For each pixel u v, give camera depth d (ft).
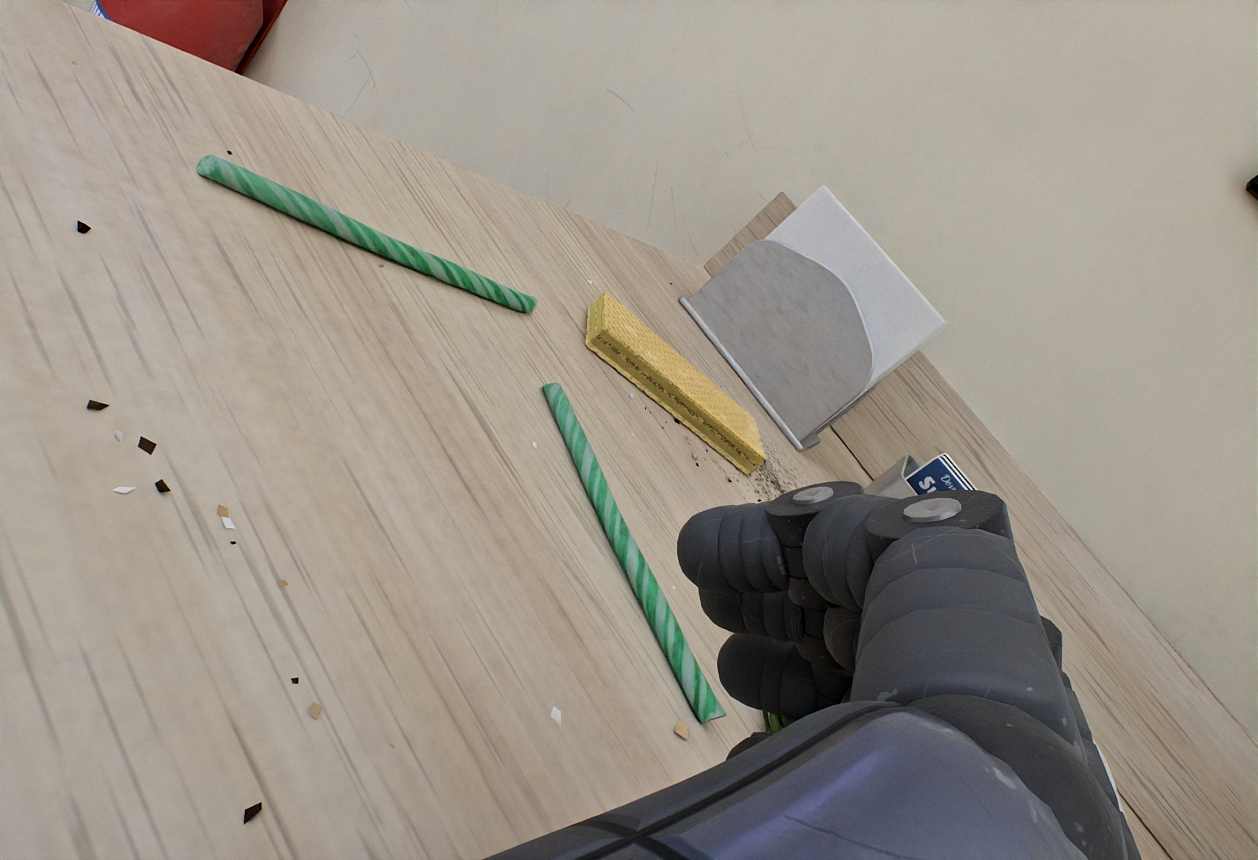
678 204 2.230
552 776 0.498
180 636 0.378
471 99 2.591
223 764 0.353
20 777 0.294
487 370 0.796
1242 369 1.606
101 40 0.666
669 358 1.145
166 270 0.539
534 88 2.463
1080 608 1.646
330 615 0.453
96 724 0.325
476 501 0.635
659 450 0.996
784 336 1.505
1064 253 1.758
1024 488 1.692
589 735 0.550
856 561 0.254
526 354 0.891
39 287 0.450
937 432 1.777
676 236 2.236
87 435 0.411
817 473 1.514
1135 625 1.597
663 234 2.256
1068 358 1.762
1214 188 1.618
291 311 0.616
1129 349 1.703
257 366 0.545
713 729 0.670
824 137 2.018
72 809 0.300
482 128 2.571
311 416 0.554
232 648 0.394
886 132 1.941
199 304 0.542
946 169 1.875
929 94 1.888
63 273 0.470
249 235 0.641
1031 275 1.793
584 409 0.909
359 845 0.375
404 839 0.395
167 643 0.371
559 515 0.715
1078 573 1.645
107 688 0.338
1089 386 1.744
